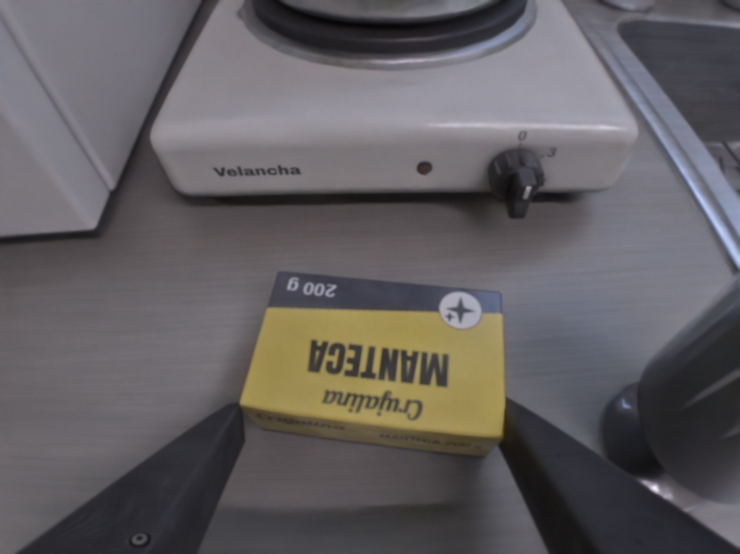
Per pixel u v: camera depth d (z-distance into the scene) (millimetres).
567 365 195
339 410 152
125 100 260
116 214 256
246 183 228
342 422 152
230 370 198
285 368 161
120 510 96
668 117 298
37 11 178
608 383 190
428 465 173
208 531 159
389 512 163
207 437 133
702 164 269
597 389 188
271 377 159
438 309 174
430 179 225
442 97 211
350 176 224
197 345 206
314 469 173
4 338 208
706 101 466
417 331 169
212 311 216
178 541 98
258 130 205
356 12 217
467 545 155
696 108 474
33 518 160
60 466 172
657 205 251
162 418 185
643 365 194
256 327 211
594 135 202
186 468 116
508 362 197
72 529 88
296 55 235
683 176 261
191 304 219
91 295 223
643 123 295
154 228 249
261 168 219
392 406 152
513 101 209
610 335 203
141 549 85
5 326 213
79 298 222
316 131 204
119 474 171
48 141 190
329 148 209
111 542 86
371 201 256
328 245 238
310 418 153
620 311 211
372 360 162
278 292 180
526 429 135
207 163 216
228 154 212
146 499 101
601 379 191
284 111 207
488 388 155
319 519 162
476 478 169
